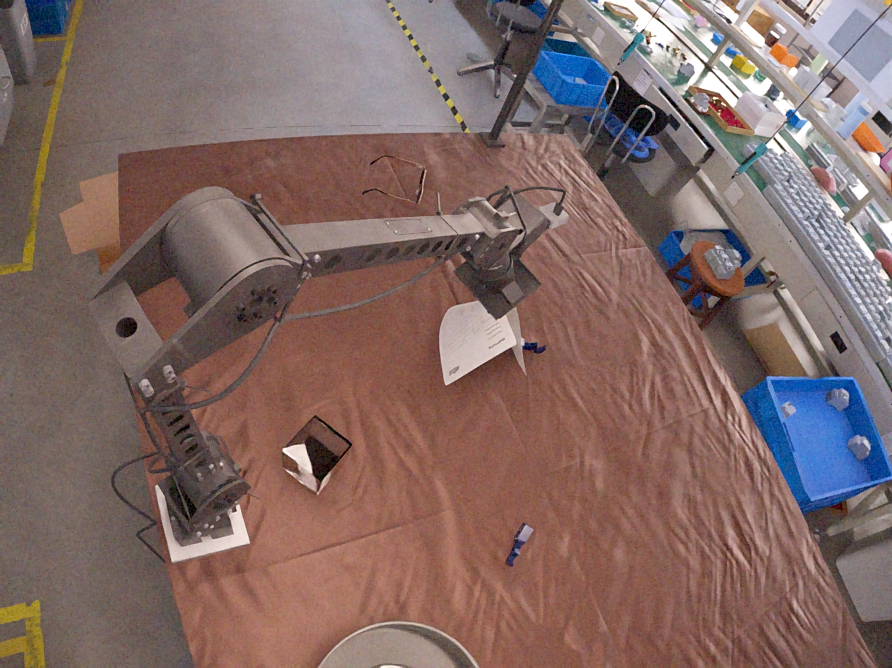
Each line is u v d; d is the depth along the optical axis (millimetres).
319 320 1013
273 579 742
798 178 2338
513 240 700
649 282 1382
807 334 2724
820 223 2183
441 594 807
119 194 1021
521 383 1078
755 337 2791
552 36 4162
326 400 930
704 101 2406
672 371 1231
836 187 2653
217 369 895
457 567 839
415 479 902
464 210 653
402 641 747
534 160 1519
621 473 1033
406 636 754
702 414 1188
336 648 642
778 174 2237
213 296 319
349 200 1207
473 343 945
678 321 1336
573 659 802
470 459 954
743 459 1154
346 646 719
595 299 1278
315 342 985
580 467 1013
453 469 933
